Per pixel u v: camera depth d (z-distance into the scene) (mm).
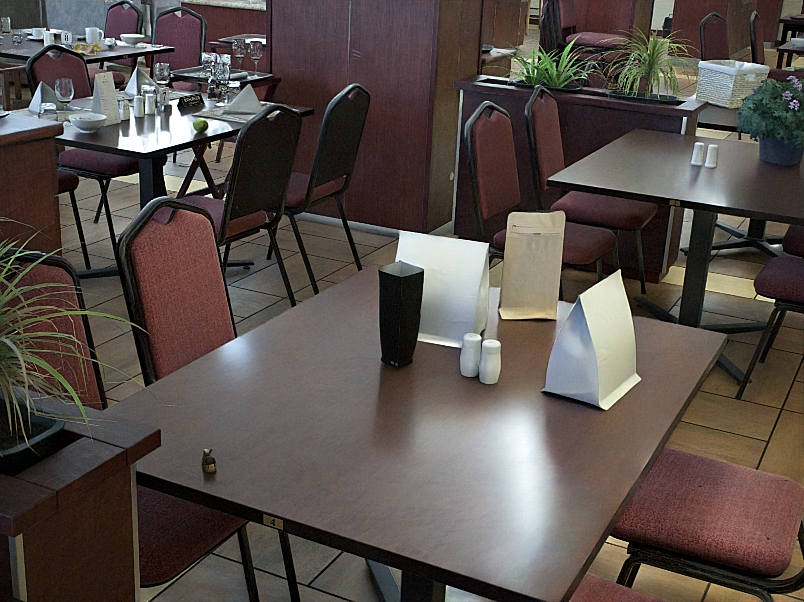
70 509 1653
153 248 2711
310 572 2905
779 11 15405
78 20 9622
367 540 1686
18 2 9370
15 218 3094
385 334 2313
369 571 2923
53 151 3180
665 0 16254
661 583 2938
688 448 3693
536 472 1916
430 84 5537
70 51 5459
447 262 2446
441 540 1696
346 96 4658
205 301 2894
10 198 3063
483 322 2501
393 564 1664
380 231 5907
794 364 4444
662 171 4240
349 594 2822
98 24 9853
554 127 4981
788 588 2232
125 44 6960
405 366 2328
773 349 4589
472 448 1989
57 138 4285
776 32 15544
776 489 2475
